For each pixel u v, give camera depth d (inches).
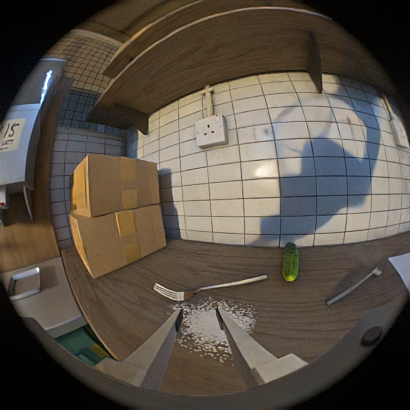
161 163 18.79
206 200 16.20
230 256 12.05
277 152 12.05
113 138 20.34
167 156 18.15
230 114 13.56
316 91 8.44
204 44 6.57
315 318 3.43
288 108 10.61
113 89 10.00
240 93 12.57
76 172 9.24
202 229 16.91
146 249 12.77
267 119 11.89
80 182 8.45
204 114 14.95
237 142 13.73
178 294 7.05
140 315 5.00
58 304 3.31
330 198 10.04
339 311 2.95
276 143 11.94
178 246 15.34
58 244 10.97
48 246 8.58
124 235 10.66
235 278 8.57
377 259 4.18
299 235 11.89
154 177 14.76
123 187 10.95
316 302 4.40
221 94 13.57
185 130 16.40
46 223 8.84
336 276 5.56
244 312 5.33
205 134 13.79
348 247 8.11
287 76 9.53
